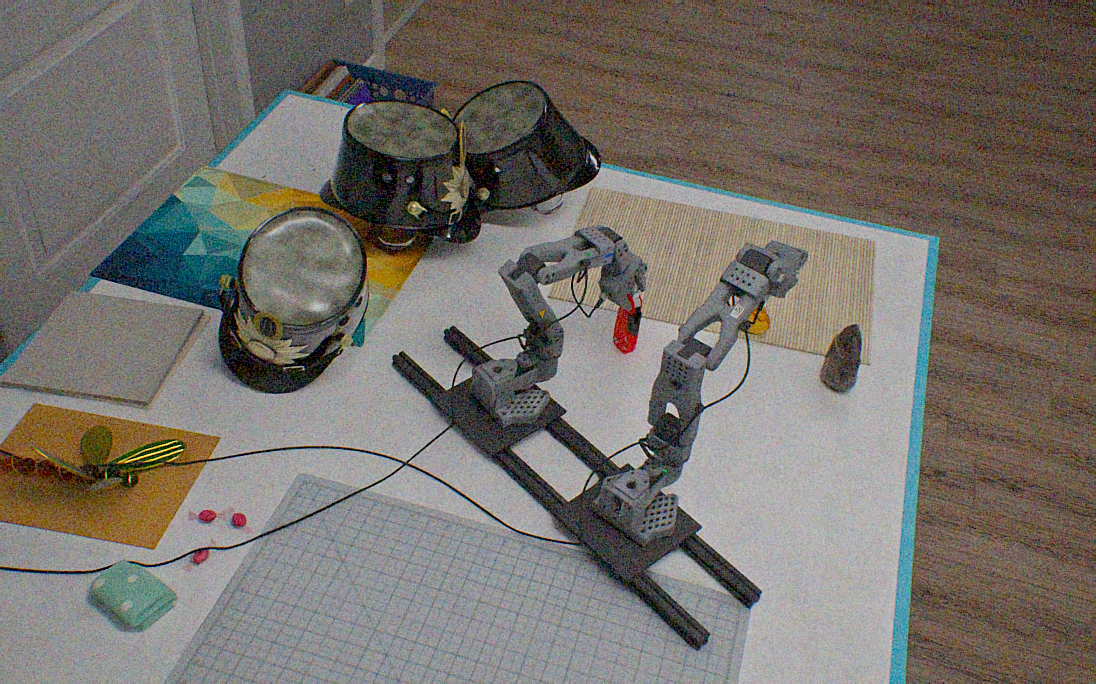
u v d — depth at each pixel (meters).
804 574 1.448
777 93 4.173
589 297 1.822
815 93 4.190
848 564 1.465
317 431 1.571
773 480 1.562
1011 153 3.956
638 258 1.593
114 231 2.909
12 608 1.341
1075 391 3.072
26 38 2.440
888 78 4.307
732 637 1.367
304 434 1.566
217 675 1.287
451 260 1.876
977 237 3.572
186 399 1.601
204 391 1.615
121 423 1.556
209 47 3.064
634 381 1.689
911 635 2.458
